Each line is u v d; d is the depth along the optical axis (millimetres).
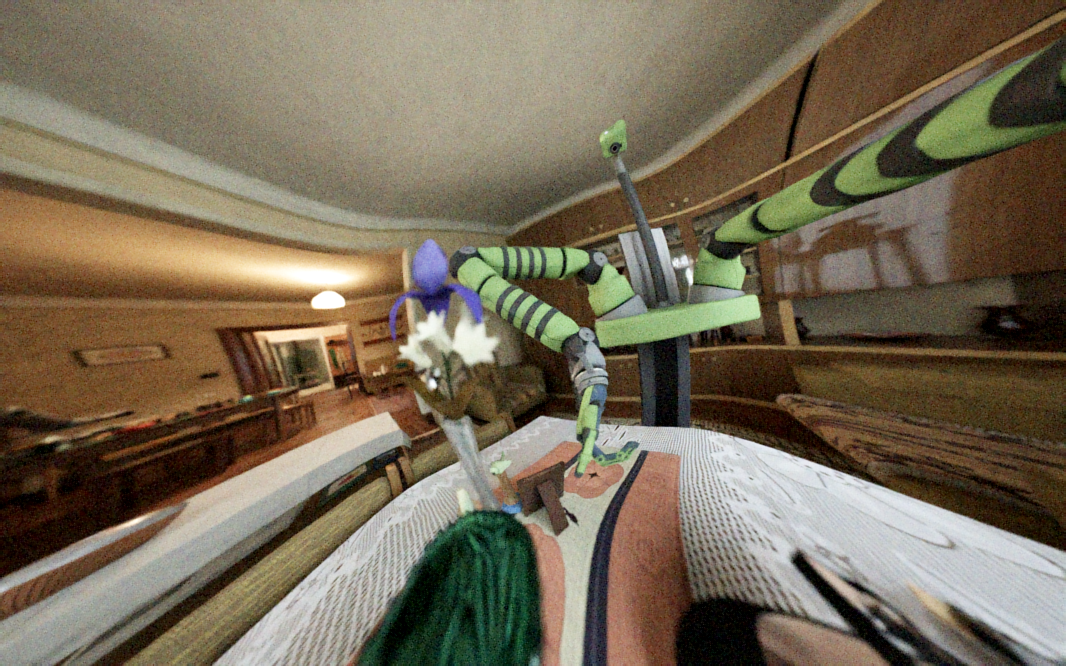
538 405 2803
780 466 339
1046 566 287
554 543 268
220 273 2882
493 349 3052
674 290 781
